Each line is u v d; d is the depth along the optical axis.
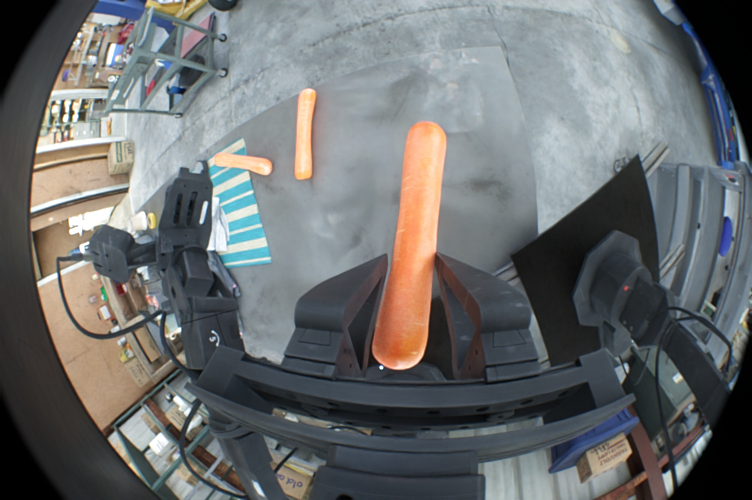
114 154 1.607
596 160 0.776
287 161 0.422
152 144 1.724
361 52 0.992
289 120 0.394
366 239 0.424
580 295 0.287
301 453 1.481
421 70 0.304
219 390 0.056
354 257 0.442
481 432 1.362
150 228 0.684
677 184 0.255
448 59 0.284
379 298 0.127
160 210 0.620
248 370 0.064
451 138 0.330
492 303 0.065
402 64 0.309
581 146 0.793
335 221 0.431
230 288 0.549
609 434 0.404
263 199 0.464
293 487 0.865
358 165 0.387
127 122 1.866
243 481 0.108
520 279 0.330
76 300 1.164
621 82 0.496
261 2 0.963
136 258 0.137
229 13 1.038
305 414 0.074
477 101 0.296
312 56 1.063
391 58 0.967
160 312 0.136
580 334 0.310
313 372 0.062
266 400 0.075
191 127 1.474
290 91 1.172
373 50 0.973
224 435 0.110
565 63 0.649
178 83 1.144
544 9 0.530
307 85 1.135
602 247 0.252
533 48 0.695
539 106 0.818
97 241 0.097
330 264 0.462
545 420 0.052
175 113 1.368
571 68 0.645
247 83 1.222
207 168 0.476
